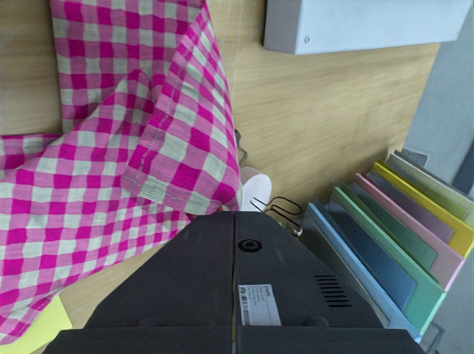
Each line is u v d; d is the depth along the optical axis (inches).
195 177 4.75
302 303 2.96
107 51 7.29
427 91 79.34
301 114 14.43
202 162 4.84
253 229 4.46
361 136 20.58
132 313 2.83
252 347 2.15
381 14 12.37
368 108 19.55
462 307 89.26
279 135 13.86
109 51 7.33
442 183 20.82
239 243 4.04
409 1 13.62
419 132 83.61
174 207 4.65
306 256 3.77
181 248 3.95
